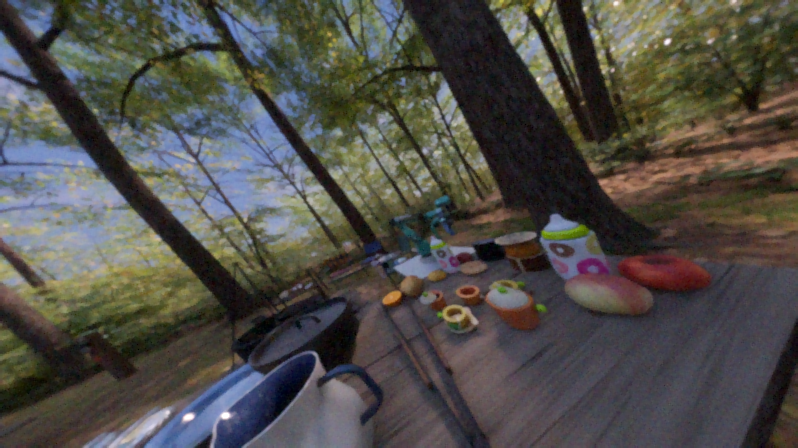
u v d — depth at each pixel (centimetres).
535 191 142.1
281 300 325.3
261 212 544.3
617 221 127.0
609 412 14.6
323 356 28.9
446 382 22.2
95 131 329.8
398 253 446.5
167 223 353.8
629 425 13.5
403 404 21.5
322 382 17.4
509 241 45.4
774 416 12.1
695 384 14.3
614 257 34.2
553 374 18.7
